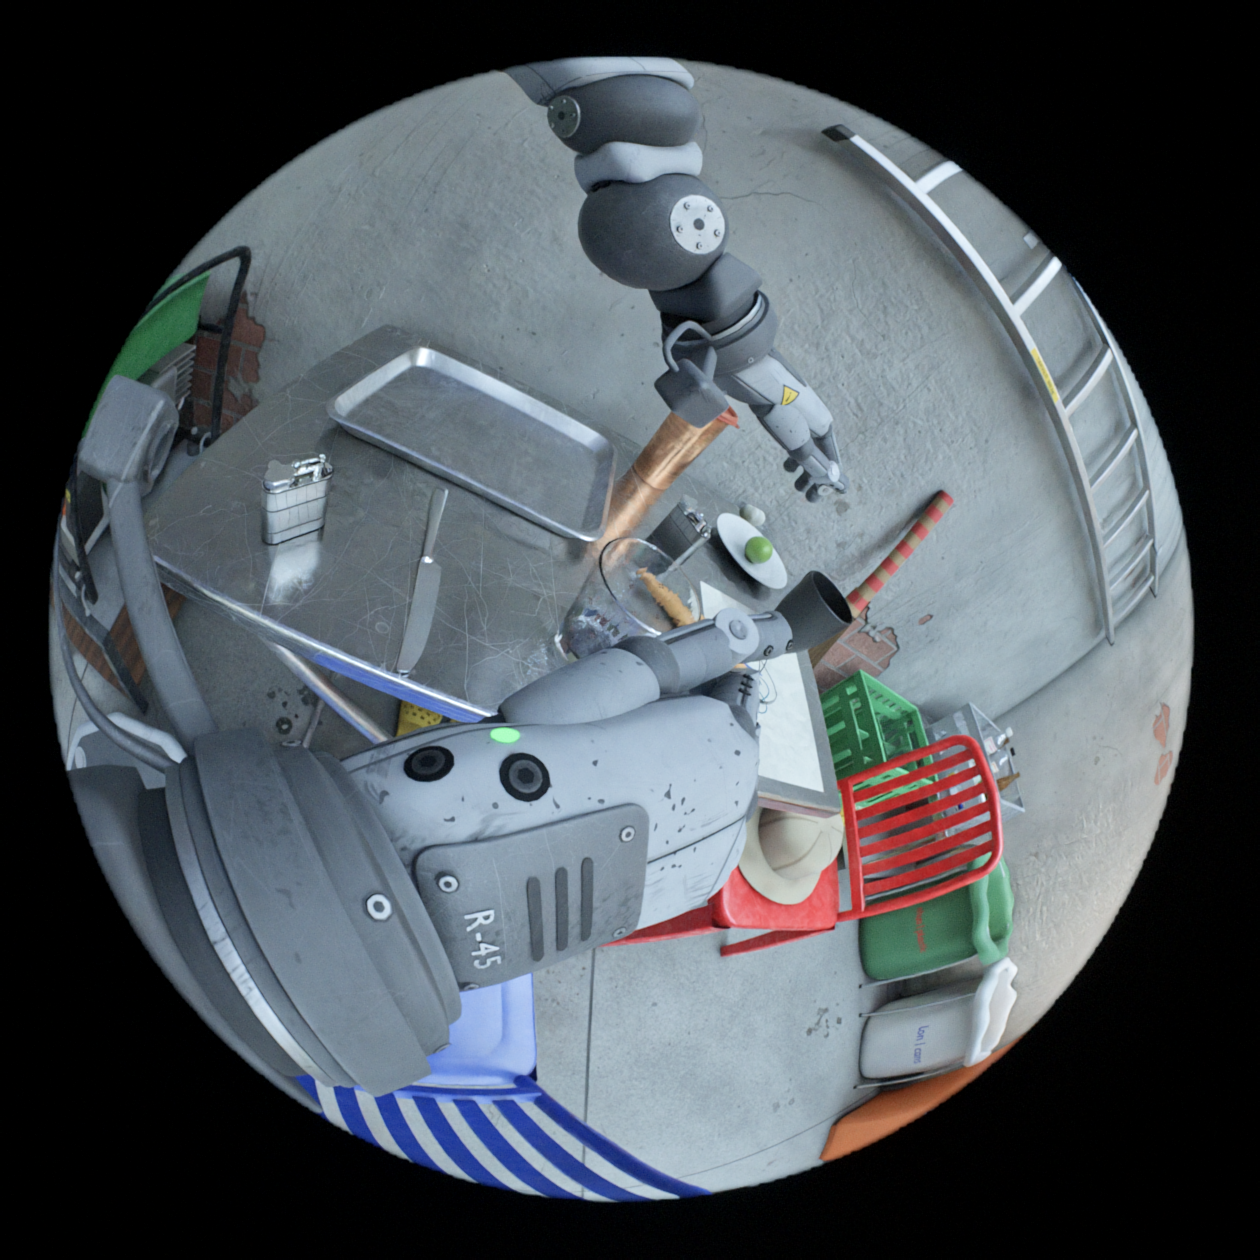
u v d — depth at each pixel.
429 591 0.346
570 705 0.083
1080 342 0.388
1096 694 1.073
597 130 0.097
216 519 0.257
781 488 0.830
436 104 0.235
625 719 0.084
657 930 0.744
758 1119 0.671
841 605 0.570
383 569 0.336
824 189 0.385
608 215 0.133
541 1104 0.286
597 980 0.827
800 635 0.547
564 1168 0.150
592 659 0.097
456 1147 0.152
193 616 0.728
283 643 0.270
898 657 1.216
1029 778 1.268
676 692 0.107
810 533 0.906
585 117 0.089
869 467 0.770
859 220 0.414
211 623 0.755
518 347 0.641
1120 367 0.291
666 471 0.643
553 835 0.064
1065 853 0.944
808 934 0.803
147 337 0.223
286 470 0.248
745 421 0.731
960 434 0.675
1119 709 0.930
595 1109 0.588
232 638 0.779
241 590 0.251
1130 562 0.734
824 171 0.356
